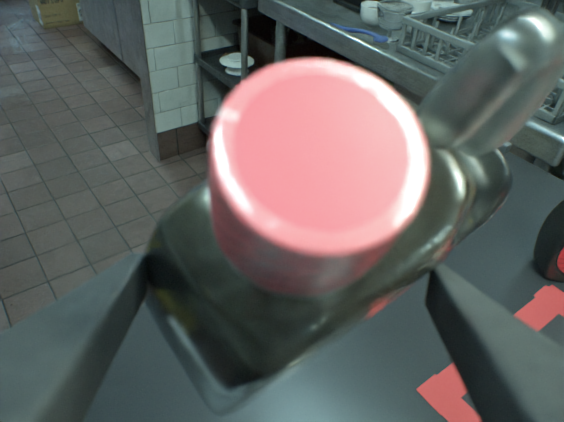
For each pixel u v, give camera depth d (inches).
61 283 68.63
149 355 21.04
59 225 77.87
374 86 3.12
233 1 66.49
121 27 106.39
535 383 3.40
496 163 6.89
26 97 109.93
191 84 88.78
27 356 3.42
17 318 63.55
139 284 4.97
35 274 69.57
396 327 23.09
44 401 3.06
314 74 3.11
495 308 4.37
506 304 24.68
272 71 3.08
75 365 3.46
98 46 135.47
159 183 88.26
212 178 2.90
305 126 2.96
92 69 123.83
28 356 3.42
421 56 51.99
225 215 2.91
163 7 77.59
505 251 27.82
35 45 133.13
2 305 65.01
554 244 24.62
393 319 23.46
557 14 57.29
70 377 3.37
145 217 80.74
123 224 79.13
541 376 3.48
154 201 84.13
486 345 3.84
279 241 2.67
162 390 19.82
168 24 79.67
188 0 79.48
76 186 85.94
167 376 20.33
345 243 2.70
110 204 82.84
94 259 72.60
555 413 3.13
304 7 64.93
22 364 3.34
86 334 3.73
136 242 76.02
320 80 3.10
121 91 115.39
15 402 3.00
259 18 86.70
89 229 77.59
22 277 68.99
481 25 61.58
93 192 85.01
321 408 19.67
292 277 3.09
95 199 83.50
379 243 2.74
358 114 3.03
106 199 83.73
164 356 21.05
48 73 120.20
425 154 2.98
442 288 4.81
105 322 4.02
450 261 26.87
